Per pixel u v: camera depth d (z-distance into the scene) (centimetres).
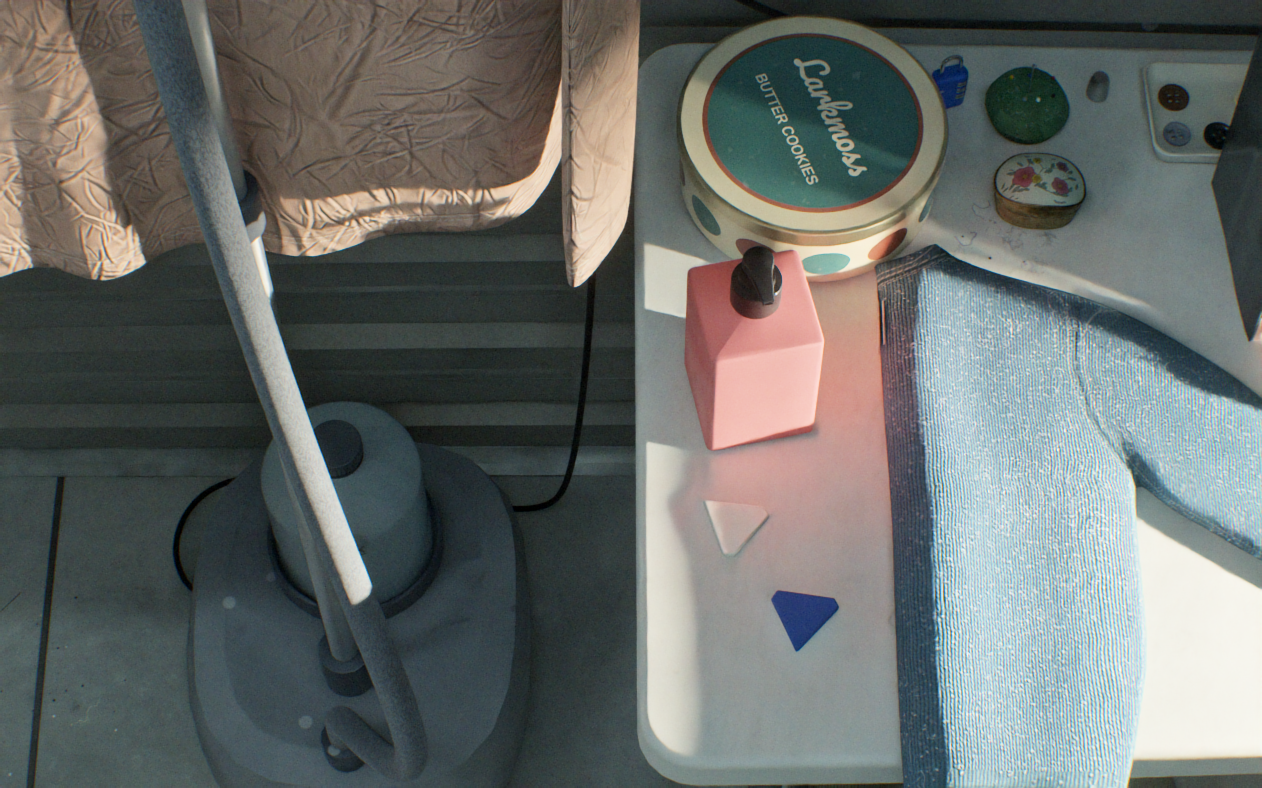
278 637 232.5
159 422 255.0
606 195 157.3
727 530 175.3
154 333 241.5
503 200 167.9
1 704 248.9
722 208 180.9
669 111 193.1
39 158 157.9
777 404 174.5
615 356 243.4
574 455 239.6
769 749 168.0
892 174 181.6
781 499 177.0
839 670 170.7
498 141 161.7
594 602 254.5
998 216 188.4
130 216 164.8
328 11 148.2
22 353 241.9
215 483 261.1
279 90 154.5
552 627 253.2
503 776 235.1
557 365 244.8
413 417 255.0
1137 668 169.2
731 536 175.1
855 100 184.7
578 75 145.0
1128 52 196.0
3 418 254.9
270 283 171.7
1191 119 192.6
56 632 252.8
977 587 170.9
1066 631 169.9
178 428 255.4
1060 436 177.4
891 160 182.2
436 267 229.3
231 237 148.1
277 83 153.9
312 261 228.4
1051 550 173.0
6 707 248.7
